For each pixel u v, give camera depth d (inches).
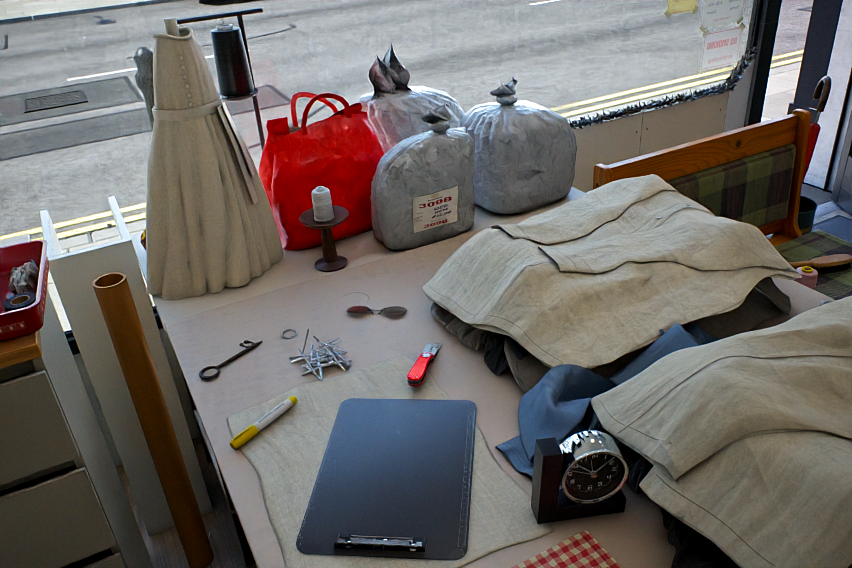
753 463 31.58
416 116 76.02
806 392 34.18
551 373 43.61
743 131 84.57
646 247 50.26
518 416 44.01
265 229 66.13
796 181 91.06
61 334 60.44
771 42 112.99
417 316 55.87
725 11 107.75
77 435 49.98
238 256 63.23
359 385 48.62
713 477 32.63
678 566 33.77
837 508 28.79
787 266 50.47
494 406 45.85
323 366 50.29
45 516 48.90
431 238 68.59
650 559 35.04
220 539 79.25
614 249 49.66
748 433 32.06
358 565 35.84
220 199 60.85
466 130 68.02
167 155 59.08
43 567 50.51
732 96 97.83
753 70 114.71
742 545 30.70
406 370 49.74
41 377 44.70
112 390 70.76
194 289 63.17
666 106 90.07
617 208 55.06
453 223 68.93
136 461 75.44
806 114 87.29
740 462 31.95
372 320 55.80
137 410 65.26
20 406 44.85
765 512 30.67
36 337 44.26
